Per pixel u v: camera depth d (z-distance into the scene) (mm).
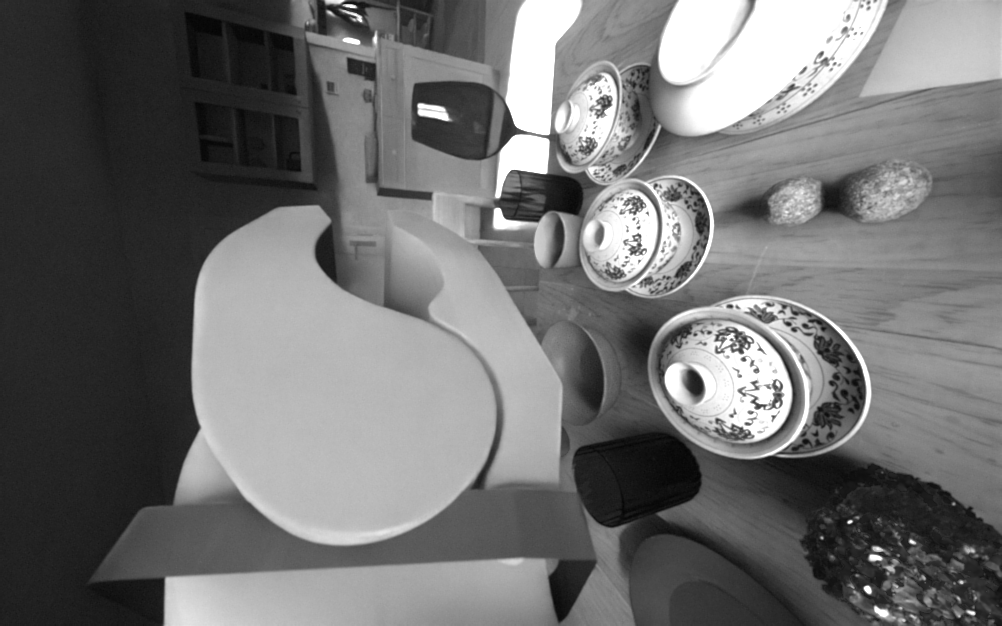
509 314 78
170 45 1920
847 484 186
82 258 1696
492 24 2398
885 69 182
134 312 2072
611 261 279
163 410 2223
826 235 207
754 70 174
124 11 1830
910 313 177
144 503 2102
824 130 207
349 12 3923
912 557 134
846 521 150
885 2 164
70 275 1622
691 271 274
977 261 157
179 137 2006
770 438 187
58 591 1501
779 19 161
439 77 2140
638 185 265
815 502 217
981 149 155
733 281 260
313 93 2209
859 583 140
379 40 1982
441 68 2137
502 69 2264
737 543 263
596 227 286
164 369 2185
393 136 2105
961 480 163
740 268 255
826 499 212
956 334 163
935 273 169
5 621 1279
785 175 226
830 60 180
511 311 79
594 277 319
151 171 1988
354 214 2430
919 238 173
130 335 2029
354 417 50
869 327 191
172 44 1923
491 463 53
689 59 201
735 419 191
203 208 2108
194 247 2115
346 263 2485
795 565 228
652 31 322
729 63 181
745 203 250
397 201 2521
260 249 79
